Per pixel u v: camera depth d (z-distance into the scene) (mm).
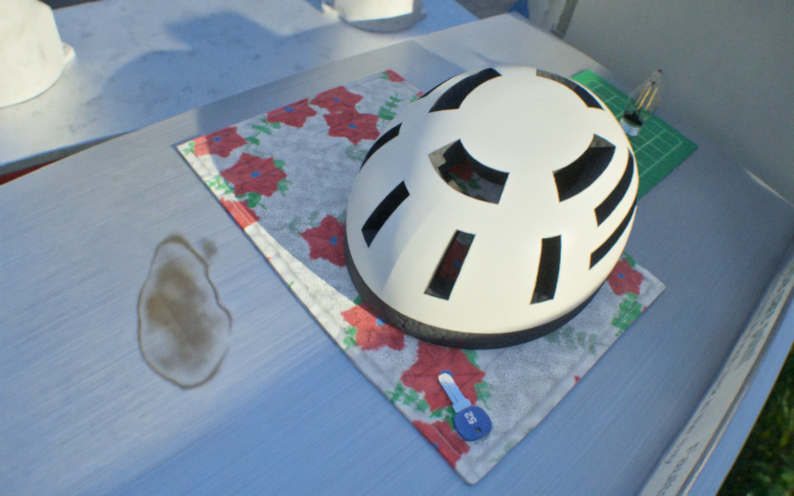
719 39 619
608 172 349
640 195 520
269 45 765
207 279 377
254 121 491
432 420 333
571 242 331
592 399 364
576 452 336
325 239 414
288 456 307
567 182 506
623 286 433
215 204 424
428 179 332
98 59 687
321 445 315
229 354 343
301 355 352
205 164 445
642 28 695
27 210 388
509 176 328
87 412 300
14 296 339
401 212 332
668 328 417
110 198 410
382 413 335
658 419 361
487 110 357
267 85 539
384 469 312
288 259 396
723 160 604
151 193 421
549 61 675
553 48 704
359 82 560
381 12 821
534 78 386
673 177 557
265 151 467
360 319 373
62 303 344
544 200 325
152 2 808
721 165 595
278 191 438
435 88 410
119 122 609
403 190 348
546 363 373
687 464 272
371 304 369
